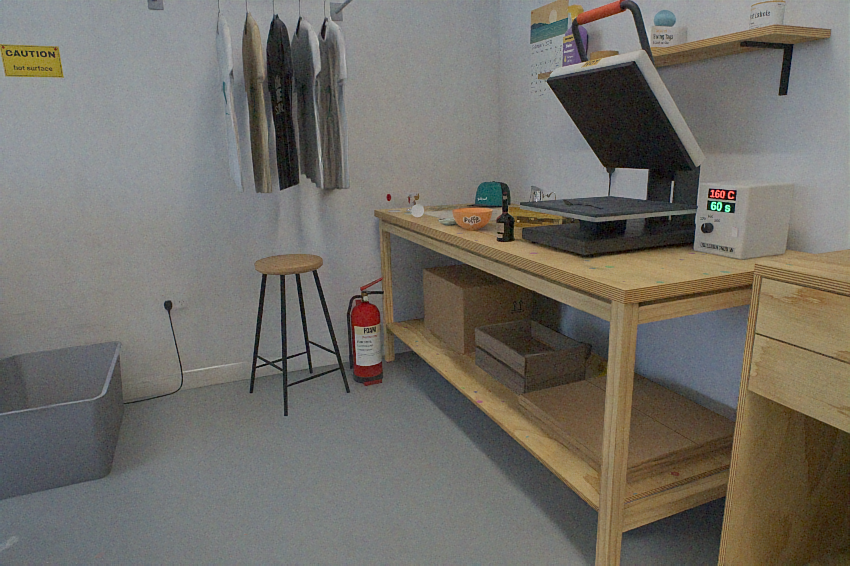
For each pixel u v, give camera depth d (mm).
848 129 1475
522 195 2954
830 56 1495
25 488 1909
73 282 2456
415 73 2851
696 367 2025
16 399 2335
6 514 1816
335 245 2882
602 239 1585
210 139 2546
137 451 2178
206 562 1587
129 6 2319
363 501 1842
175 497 1885
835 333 990
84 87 2319
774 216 1525
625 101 1583
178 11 2391
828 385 1012
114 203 2452
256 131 2322
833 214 1533
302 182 2748
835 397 1003
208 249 2645
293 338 2901
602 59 1587
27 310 2411
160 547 1650
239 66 2528
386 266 2897
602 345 2493
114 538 1693
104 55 2322
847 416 987
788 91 1608
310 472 2013
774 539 1331
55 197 2362
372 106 2802
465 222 2078
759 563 1328
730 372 1894
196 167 2549
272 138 2650
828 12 1488
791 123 1611
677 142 1568
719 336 1919
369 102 2792
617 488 1394
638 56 1452
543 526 1704
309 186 2766
